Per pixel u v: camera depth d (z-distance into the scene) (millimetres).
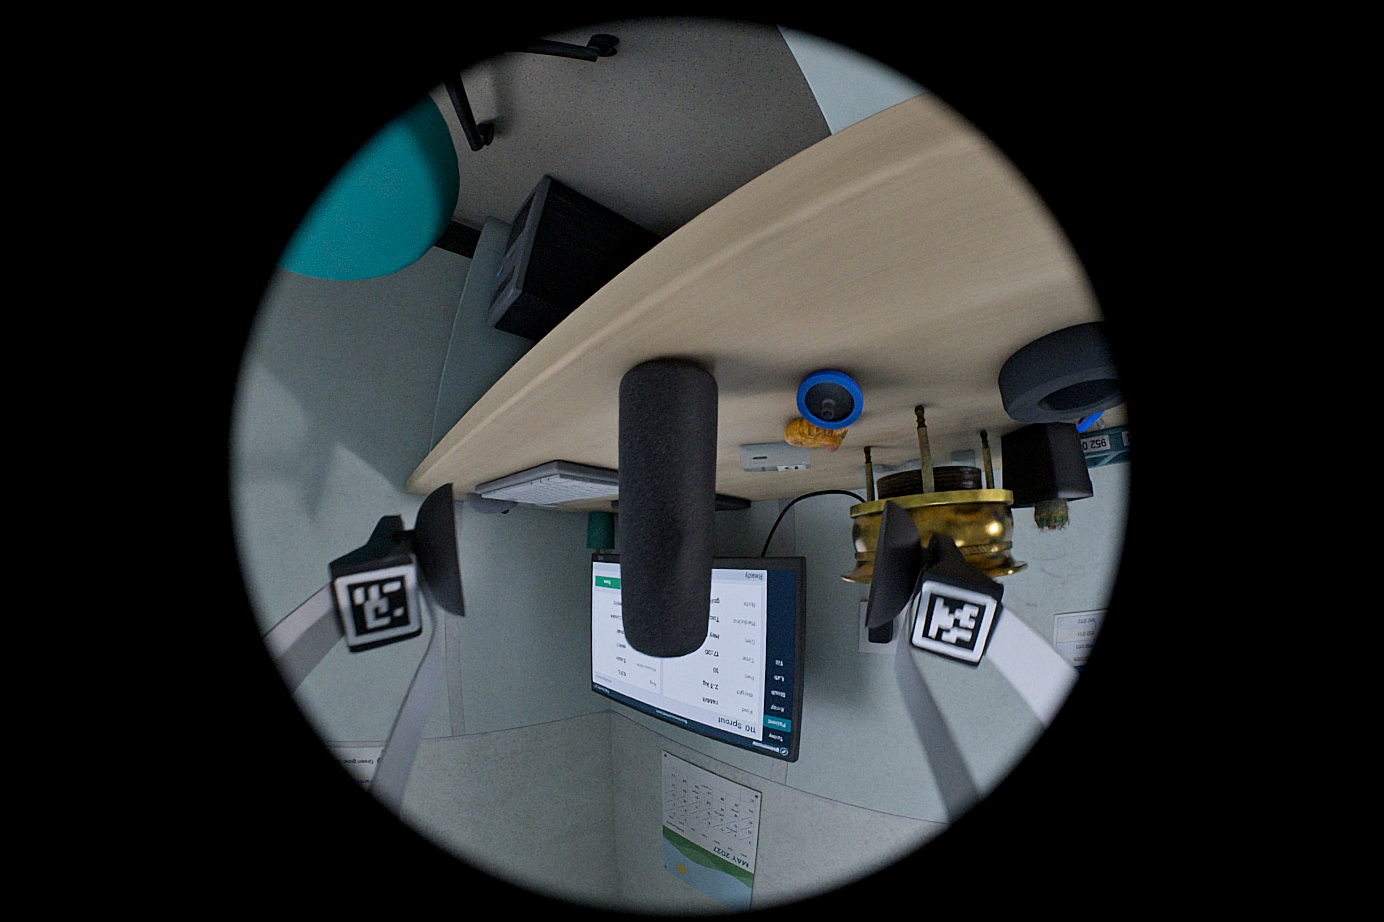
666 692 662
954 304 126
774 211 103
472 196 794
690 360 190
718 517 839
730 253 116
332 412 649
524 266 705
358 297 694
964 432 287
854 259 112
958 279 112
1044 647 51
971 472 237
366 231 306
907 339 157
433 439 743
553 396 235
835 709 575
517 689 845
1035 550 404
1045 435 237
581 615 1008
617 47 461
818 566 656
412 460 770
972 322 136
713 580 637
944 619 76
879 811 461
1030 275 99
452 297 866
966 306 126
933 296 124
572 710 932
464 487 618
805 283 127
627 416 185
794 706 501
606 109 603
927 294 124
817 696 605
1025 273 99
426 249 366
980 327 138
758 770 649
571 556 1018
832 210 93
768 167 754
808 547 676
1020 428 266
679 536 169
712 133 669
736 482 532
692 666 635
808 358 183
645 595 166
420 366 801
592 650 821
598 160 738
